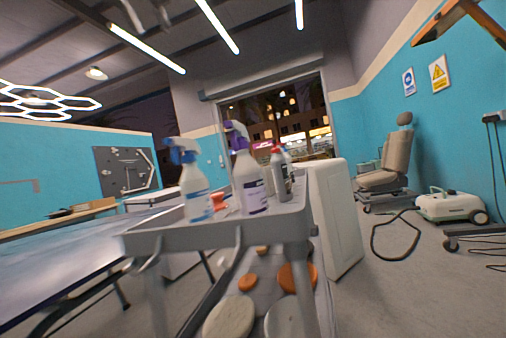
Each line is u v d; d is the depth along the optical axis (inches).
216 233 12.22
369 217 82.74
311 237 36.45
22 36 145.29
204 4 94.57
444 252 50.48
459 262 45.85
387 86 111.05
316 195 47.52
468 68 58.08
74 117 267.31
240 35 190.44
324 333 17.09
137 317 50.27
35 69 182.71
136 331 45.48
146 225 17.09
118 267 85.67
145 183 143.56
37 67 180.65
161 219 18.82
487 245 49.70
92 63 184.91
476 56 54.86
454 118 67.19
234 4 156.52
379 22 105.51
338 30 167.87
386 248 57.64
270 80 183.40
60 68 188.48
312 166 47.22
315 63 167.29
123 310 54.06
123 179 127.54
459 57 60.39
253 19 176.64
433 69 71.87
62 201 95.33
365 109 155.75
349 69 167.77
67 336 48.67
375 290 42.76
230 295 24.79
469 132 62.25
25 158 85.81
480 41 52.88
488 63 51.93
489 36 50.30
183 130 214.39
